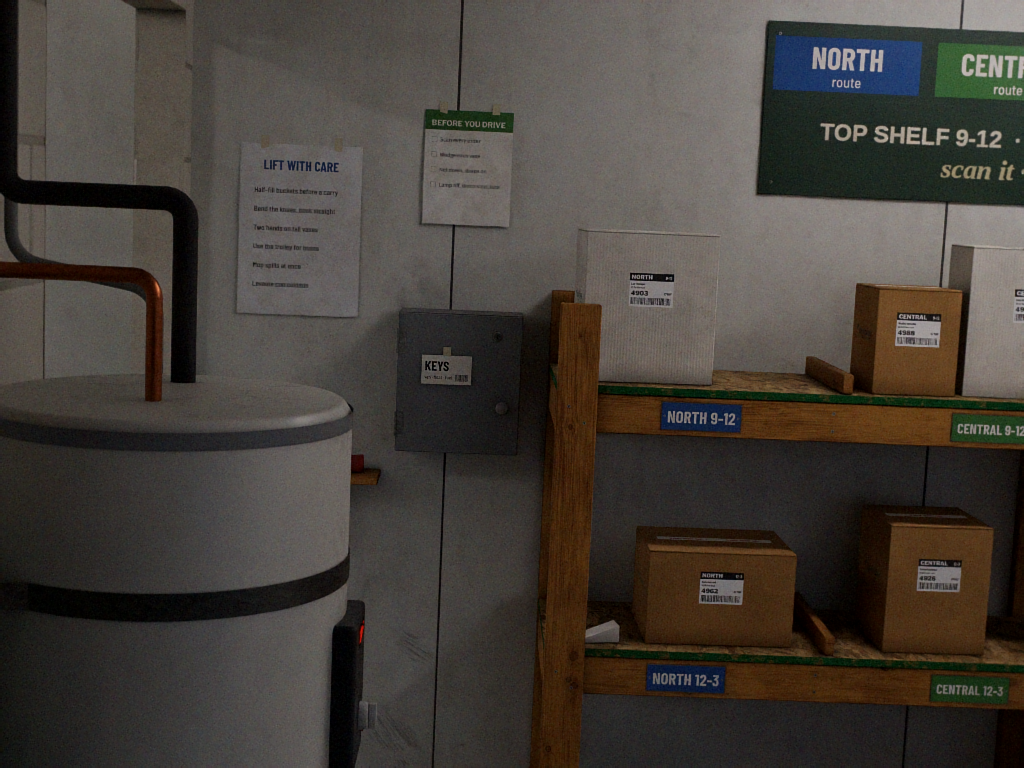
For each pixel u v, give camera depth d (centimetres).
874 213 379.3
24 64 238.0
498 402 368.6
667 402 337.8
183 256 217.4
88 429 187.2
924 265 381.1
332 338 381.3
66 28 371.1
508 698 393.4
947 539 348.7
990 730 396.2
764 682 346.3
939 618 350.9
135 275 198.4
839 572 390.5
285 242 377.6
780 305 381.8
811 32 372.6
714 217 378.9
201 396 206.4
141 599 188.9
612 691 346.1
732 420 338.5
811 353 383.4
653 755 395.9
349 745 210.4
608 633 349.3
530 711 393.9
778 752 396.2
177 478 188.0
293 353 381.7
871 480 387.7
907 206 379.2
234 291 379.6
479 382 367.9
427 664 392.1
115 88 373.0
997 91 374.9
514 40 372.9
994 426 339.4
